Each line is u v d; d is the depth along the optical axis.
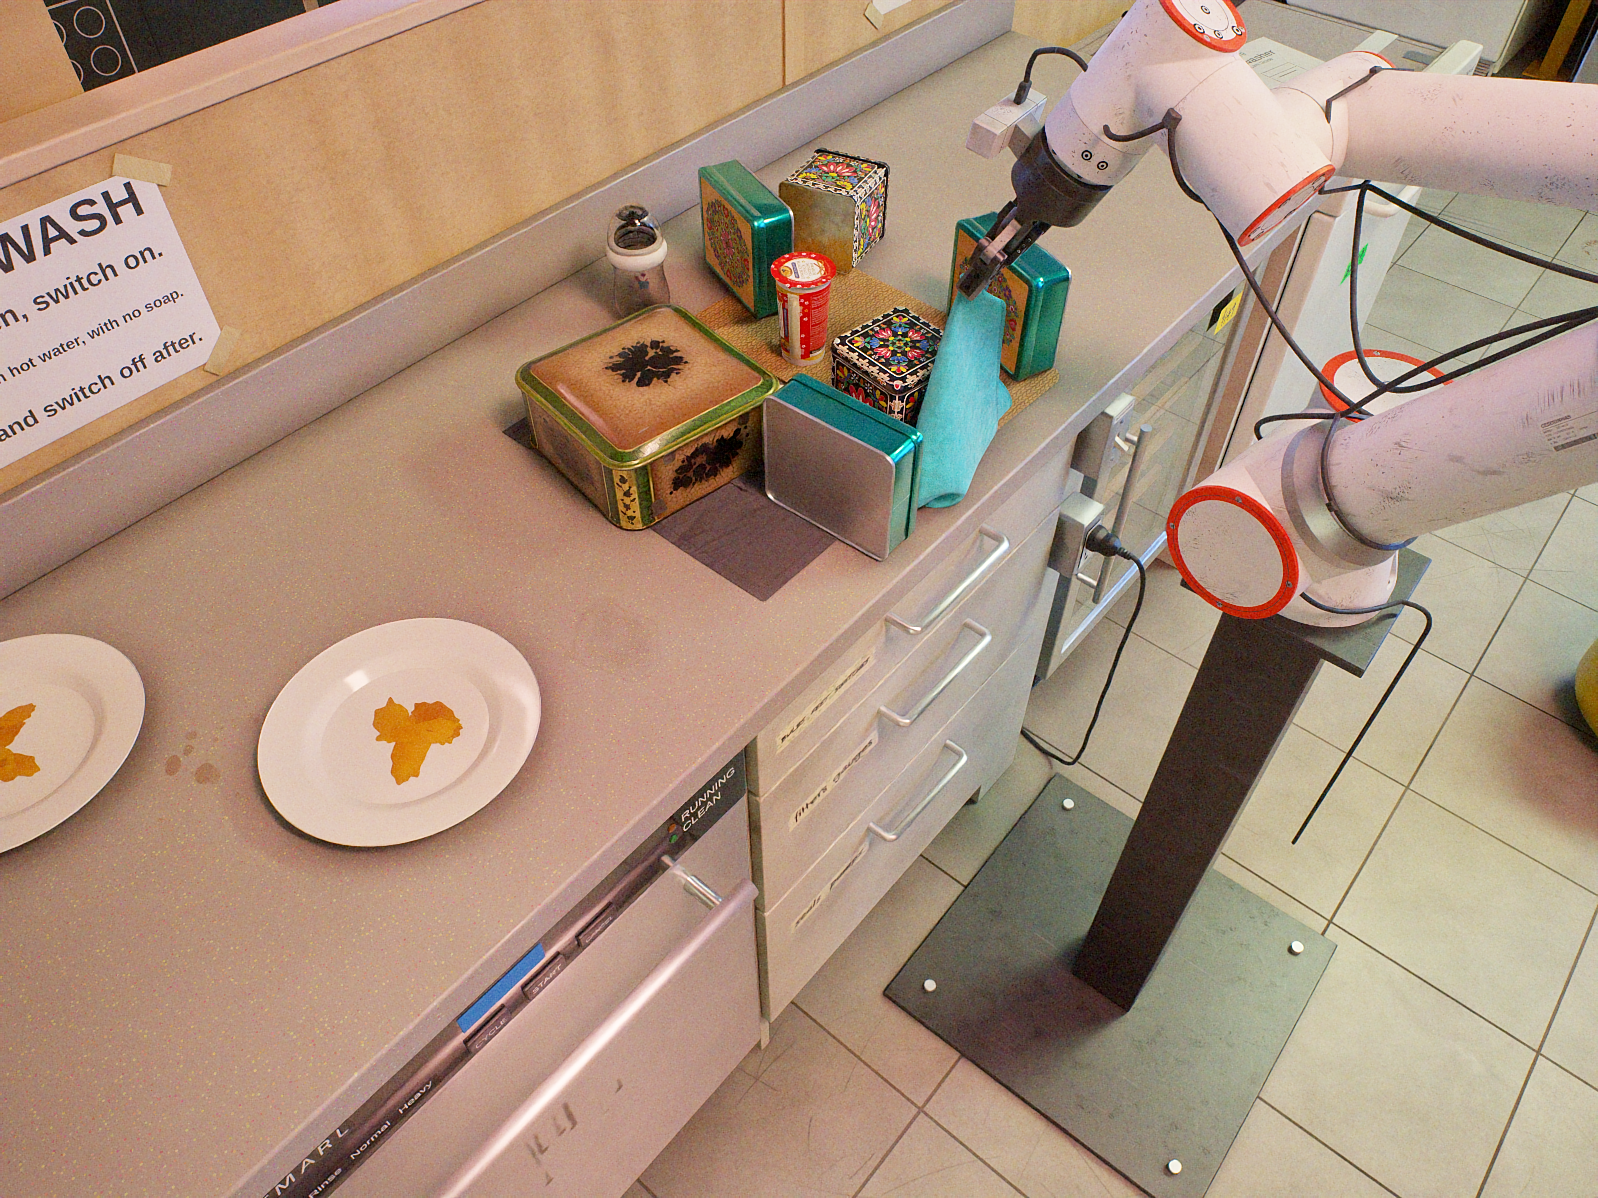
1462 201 3.350
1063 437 1.248
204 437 1.143
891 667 1.260
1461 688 2.141
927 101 1.751
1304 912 1.838
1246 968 1.762
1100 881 1.862
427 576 1.084
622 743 0.956
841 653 1.063
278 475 1.179
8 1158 0.735
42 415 1.029
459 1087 0.945
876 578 1.082
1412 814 1.959
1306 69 2.021
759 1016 1.596
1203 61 0.794
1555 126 0.721
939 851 1.913
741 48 1.492
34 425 1.027
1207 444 2.120
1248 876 1.881
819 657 1.028
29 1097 0.761
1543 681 2.152
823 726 1.190
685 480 1.122
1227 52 0.795
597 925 0.981
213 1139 0.745
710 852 1.112
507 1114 1.046
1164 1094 1.635
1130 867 1.488
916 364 1.119
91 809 0.912
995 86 1.787
